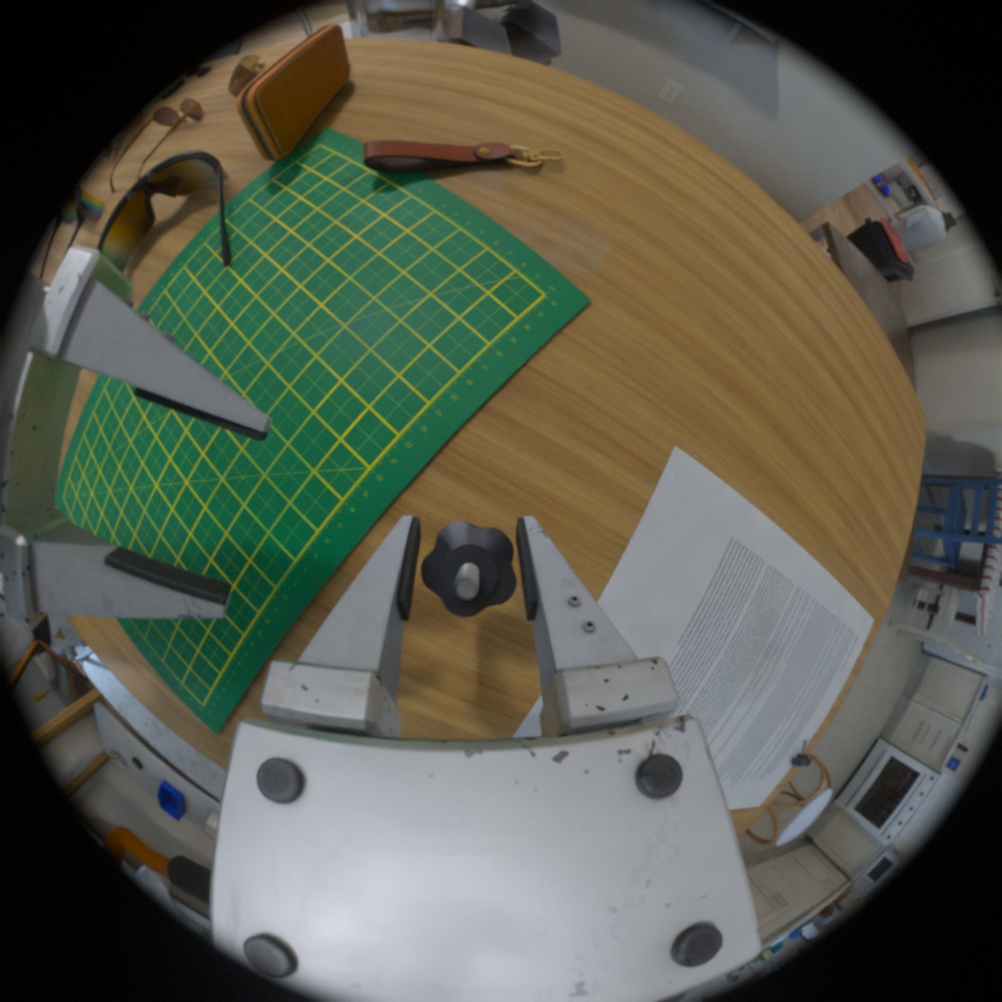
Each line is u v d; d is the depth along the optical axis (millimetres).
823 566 256
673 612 231
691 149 213
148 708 176
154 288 156
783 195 776
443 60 170
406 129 179
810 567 252
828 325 244
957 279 661
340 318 186
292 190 169
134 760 608
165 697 180
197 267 163
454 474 205
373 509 197
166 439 171
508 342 201
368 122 173
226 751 191
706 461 228
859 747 1519
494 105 186
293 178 168
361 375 191
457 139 186
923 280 1012
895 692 1551
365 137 175
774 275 231
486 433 206
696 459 226
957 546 888
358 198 179
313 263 180
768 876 1096
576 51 554
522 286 200
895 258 666
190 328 168
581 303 206
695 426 225
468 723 216
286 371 184
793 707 267
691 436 225
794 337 236
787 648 255
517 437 209
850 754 1495
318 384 188
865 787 1331
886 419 268
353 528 196
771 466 237
